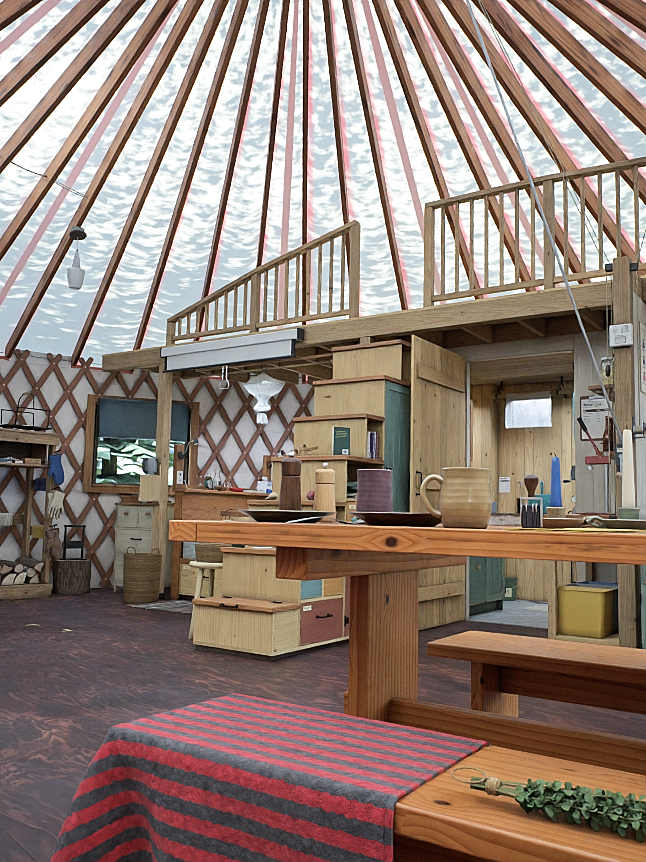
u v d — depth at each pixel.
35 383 7.446
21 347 7.389
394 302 7.117
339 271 6.783
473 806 0.848
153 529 6.820
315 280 6.907
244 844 0.952
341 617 4.549
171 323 7.043
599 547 0.998
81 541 7.229
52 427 7.529
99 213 5.953
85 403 7.703
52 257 6.325
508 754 1.039
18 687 3.309
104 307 7.033
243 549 4.430
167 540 7.034
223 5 4.510
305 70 4.932
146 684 3.420
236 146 5.446
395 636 1.598
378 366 5.385
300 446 4.948
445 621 5.478
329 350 6.710
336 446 4.768
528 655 1.807
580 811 0.797
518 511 7.403
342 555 1.420
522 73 4.784
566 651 1.864
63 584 6.977
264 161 5.735
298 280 6.290
